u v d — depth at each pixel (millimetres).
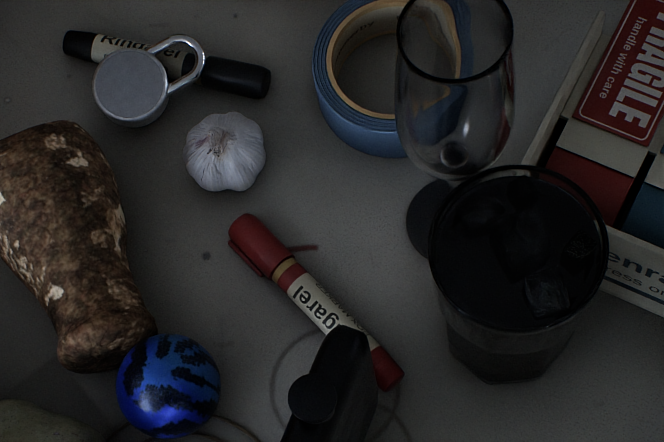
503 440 730
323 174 796
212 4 844
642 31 728
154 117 804
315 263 778
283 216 790
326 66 779
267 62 825
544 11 811
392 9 793
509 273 634
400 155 789
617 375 734
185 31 840
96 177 744
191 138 777
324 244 781
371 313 764
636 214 697
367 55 817
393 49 816
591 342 741
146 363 708
